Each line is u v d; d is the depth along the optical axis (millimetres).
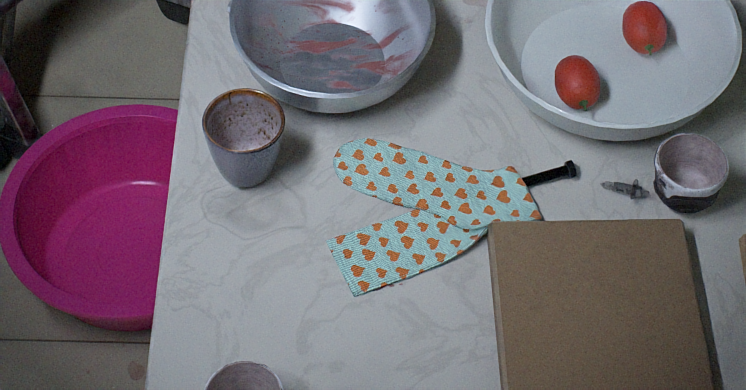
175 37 3104
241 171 1775
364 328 1713
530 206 1801
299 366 1683
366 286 1740
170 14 3113
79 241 2808
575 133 1835
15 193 2704
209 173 1832
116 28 3115
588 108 1899
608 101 1906
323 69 1926
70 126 2792
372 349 1697
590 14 1989
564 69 1882
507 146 1865
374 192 1817
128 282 2759
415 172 1834
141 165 2871
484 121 1887
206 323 1712
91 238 2812
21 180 2721
